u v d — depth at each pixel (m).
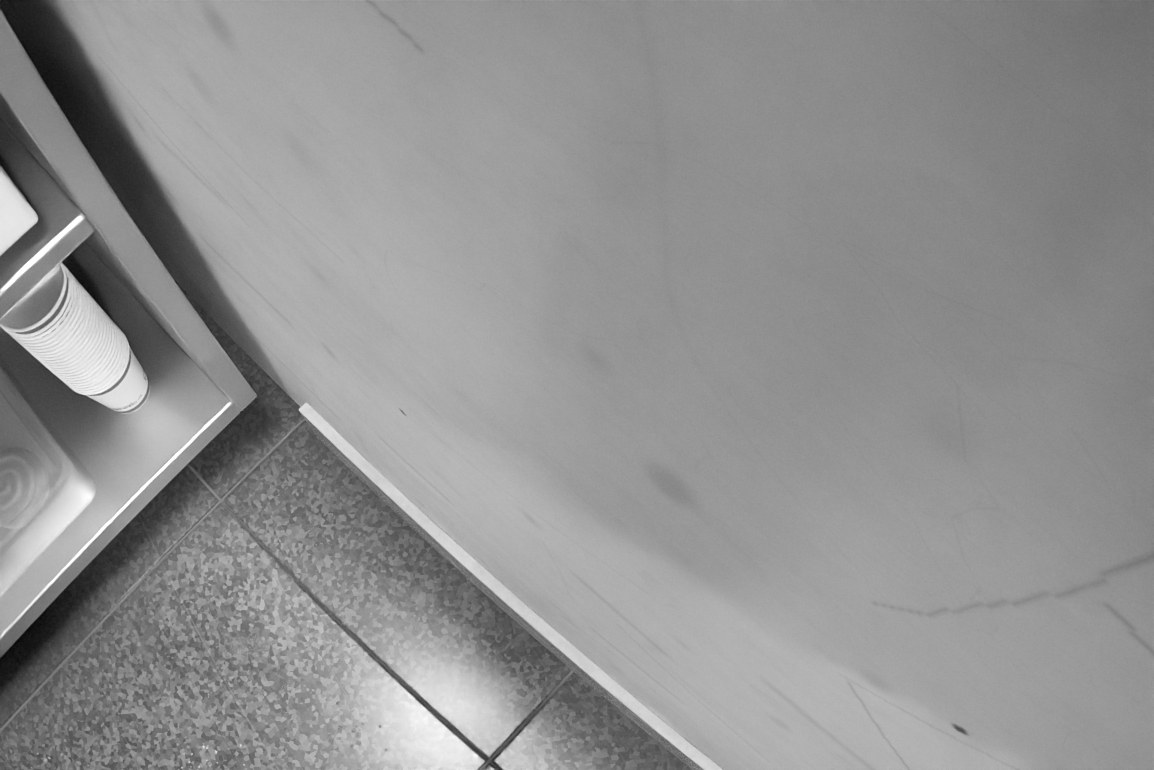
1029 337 0.116
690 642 0.429
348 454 0.858
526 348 0.274
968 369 0.132
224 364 0.774
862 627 0.247
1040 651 0.178
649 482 0.286
